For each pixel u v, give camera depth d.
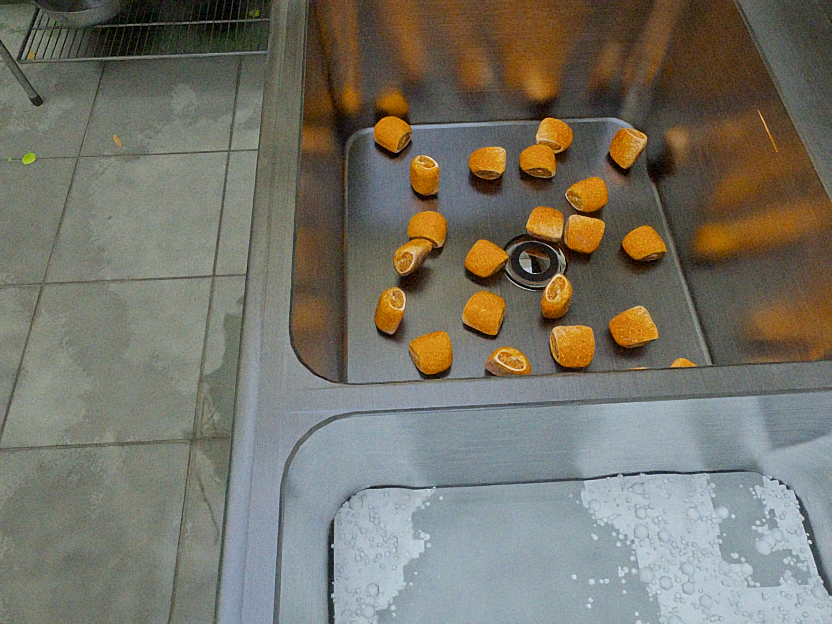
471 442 0.502
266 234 0.519
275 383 0.454
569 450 0.531
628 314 0.736
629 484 0.592
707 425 0.497
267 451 0.429
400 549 0.569
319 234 0.637
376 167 0.889
